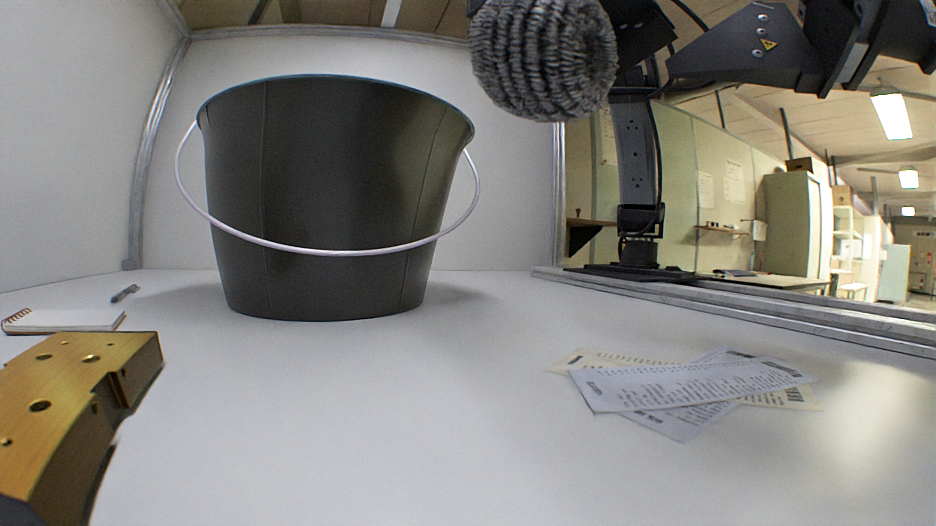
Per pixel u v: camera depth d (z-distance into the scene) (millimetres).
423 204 304
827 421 81
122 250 519
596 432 111
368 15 1836
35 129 175
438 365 186
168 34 425
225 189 234
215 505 51
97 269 425
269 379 144
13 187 165
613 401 135
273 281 250
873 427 60
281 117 212
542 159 897
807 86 95
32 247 231
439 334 253
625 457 91
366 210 261
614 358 198
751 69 103
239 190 230
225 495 57
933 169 1748
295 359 176
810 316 217
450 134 304
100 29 198
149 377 106
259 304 258
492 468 90
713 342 222
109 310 193
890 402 70
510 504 71
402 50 731
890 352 128
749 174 2133
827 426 77
